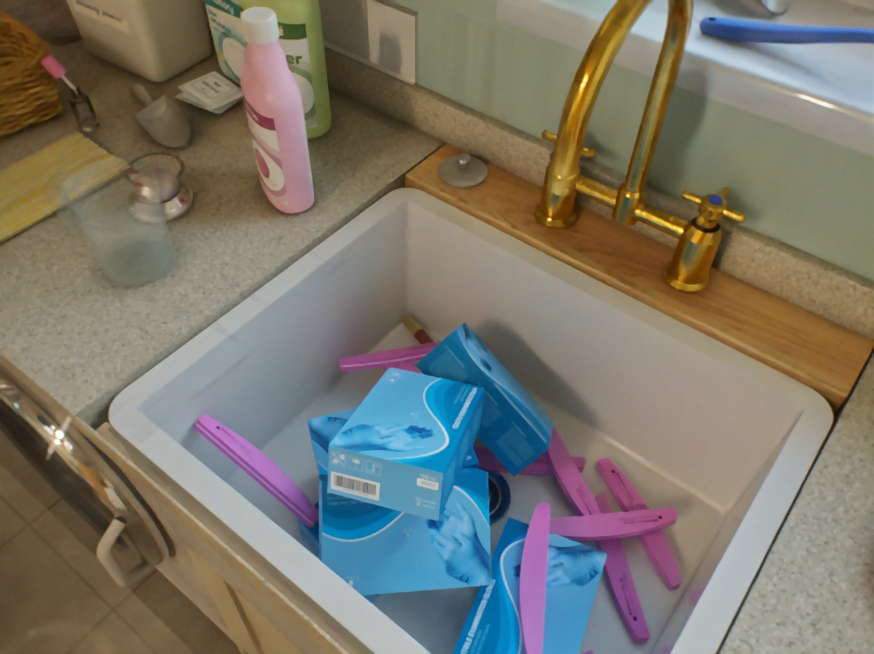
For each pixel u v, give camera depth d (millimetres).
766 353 795
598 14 812
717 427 860
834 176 747
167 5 1071
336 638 659
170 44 1106
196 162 1003
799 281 821
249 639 1187
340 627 619
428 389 831
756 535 667
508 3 859
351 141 1042
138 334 799
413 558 766
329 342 991
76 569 1560
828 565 639
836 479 695
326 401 1036
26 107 1044
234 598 1054
